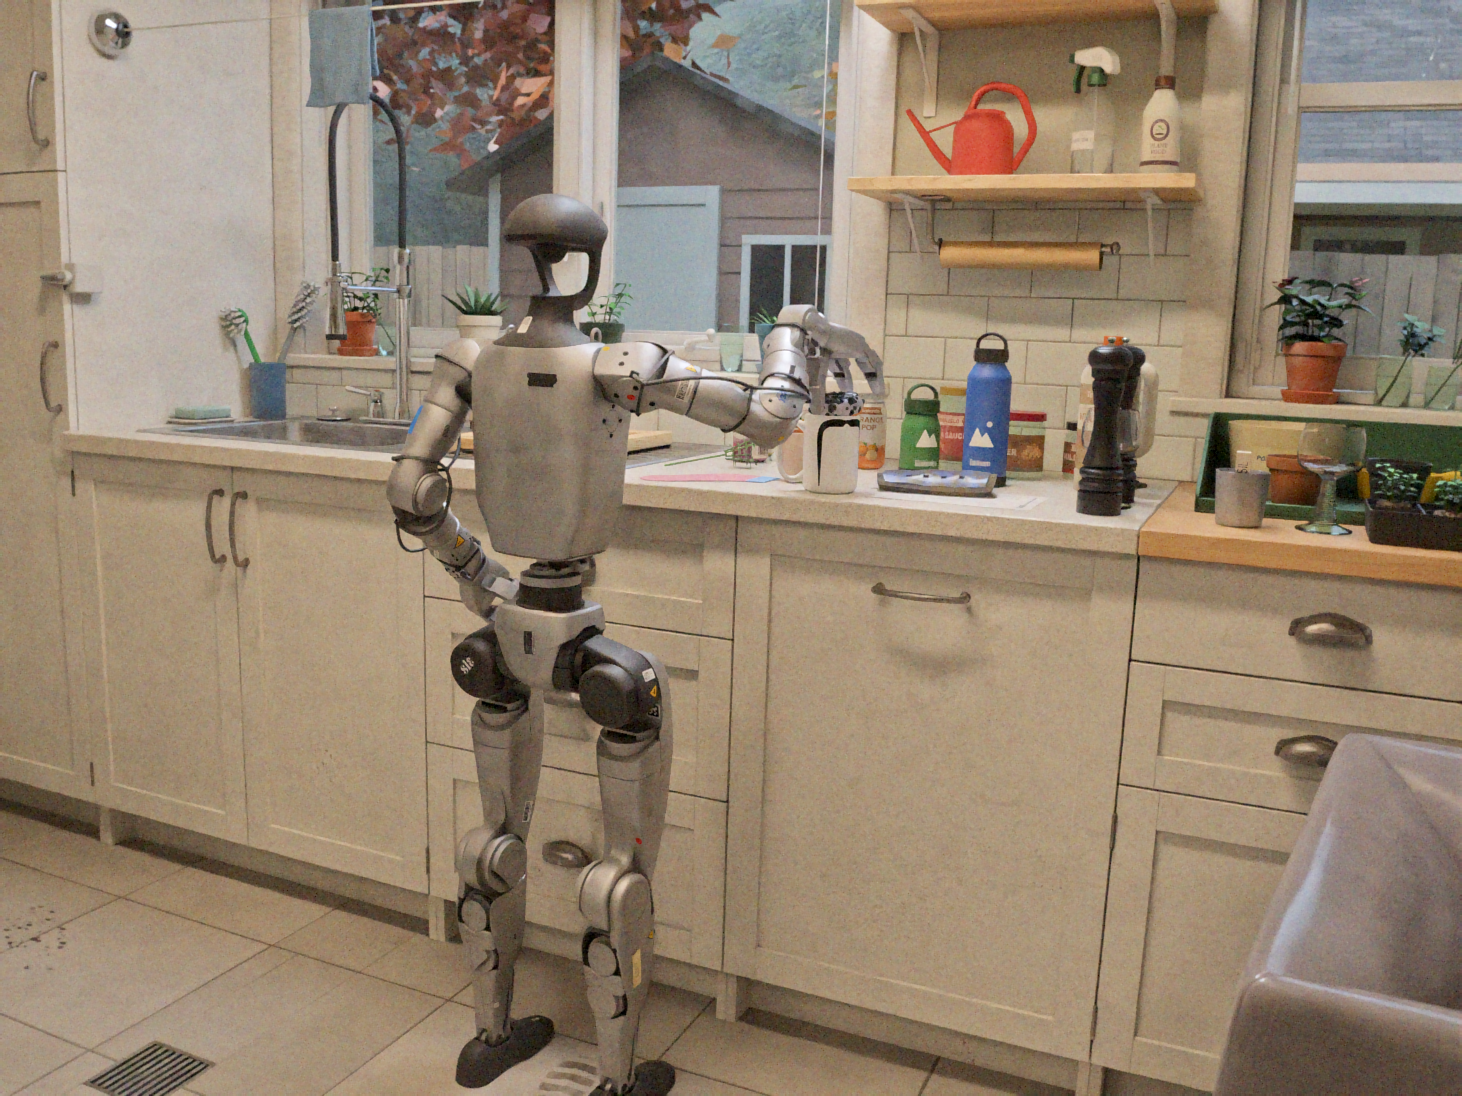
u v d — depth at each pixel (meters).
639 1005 1.817
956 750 1.862
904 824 1.914
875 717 1.908
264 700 2.427
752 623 1.961
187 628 2.493
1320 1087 0.836
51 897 2.461
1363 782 1.264
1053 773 1.806
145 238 2.658
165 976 2.187
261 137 2.924
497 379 1.673
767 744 1.991
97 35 2.468
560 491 1.653
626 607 2.052
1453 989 0.994
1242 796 1.693
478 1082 1.903
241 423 2.784
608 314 2.687
